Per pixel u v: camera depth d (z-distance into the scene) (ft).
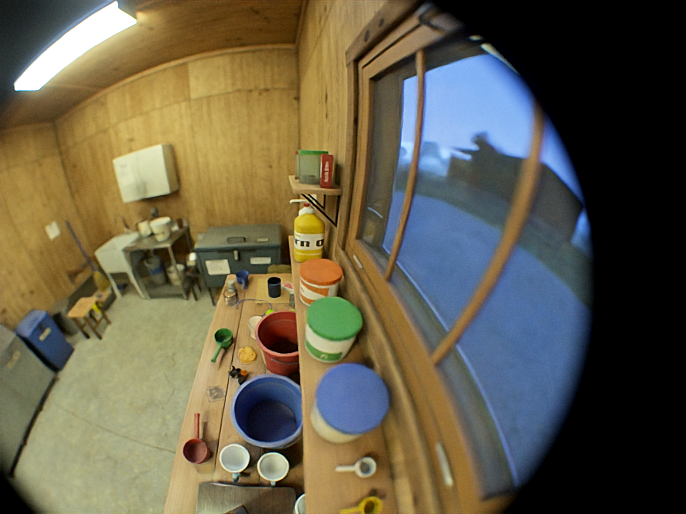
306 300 2.430
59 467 2.571
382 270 1.596
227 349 3.151
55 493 1.886
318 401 1.146
